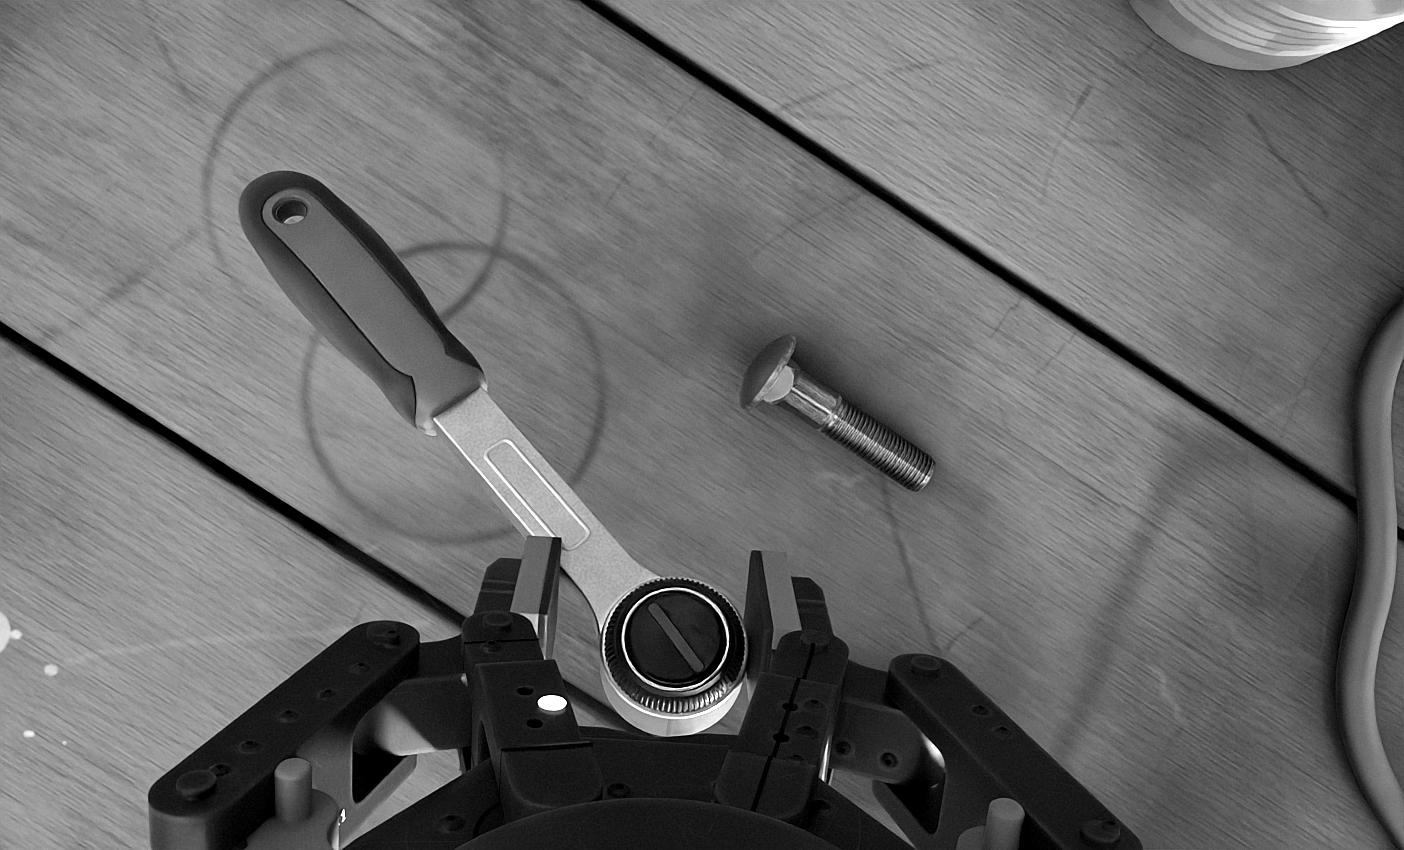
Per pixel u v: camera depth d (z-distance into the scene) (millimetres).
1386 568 366
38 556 366
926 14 368
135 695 368
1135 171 370
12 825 368
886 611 372
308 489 367
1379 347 365
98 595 367
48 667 367
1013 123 369
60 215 364
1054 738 374
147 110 363
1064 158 370
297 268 301
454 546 369
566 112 366
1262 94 370
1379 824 377
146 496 367
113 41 363
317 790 196
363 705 209
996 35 368
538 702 199
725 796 177
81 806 369
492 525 369
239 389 366
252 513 367
